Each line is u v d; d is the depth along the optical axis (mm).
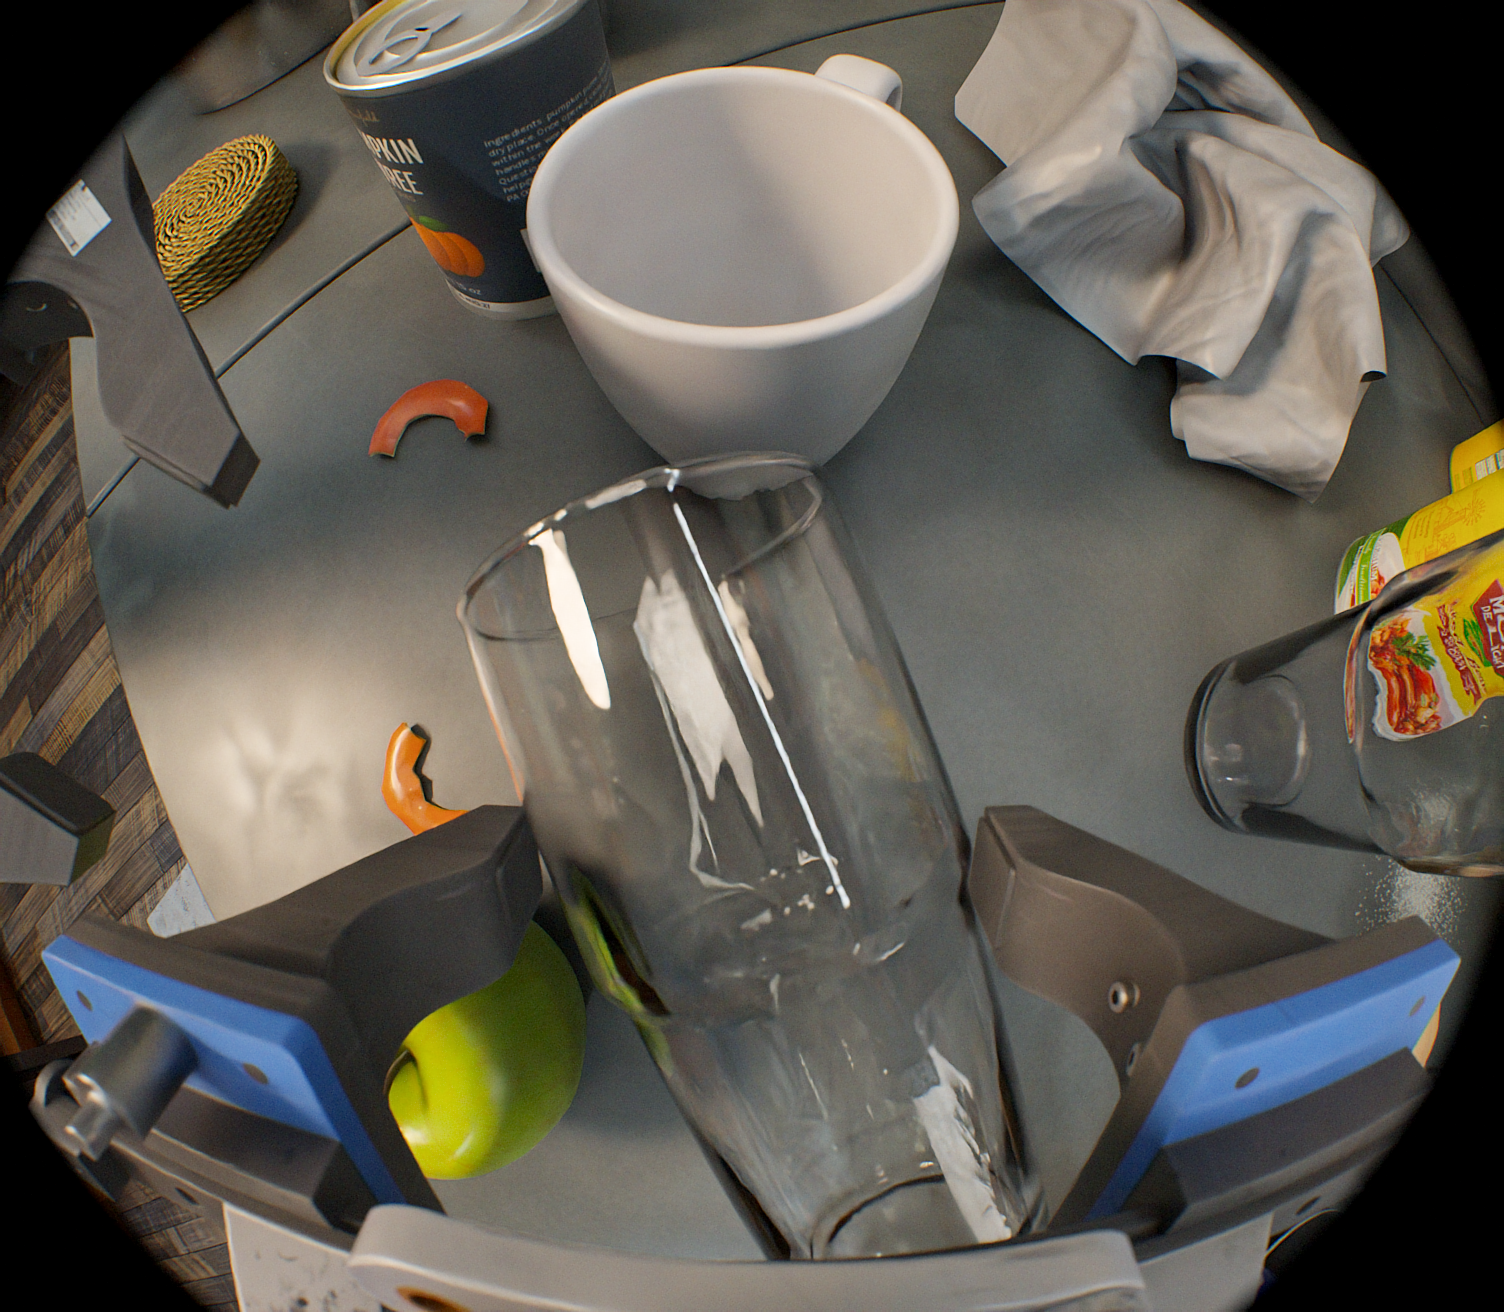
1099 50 153
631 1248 181
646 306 187
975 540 209
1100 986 90
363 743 207
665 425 150
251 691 211
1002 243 188
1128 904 85
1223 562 205
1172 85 137
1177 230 179
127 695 214
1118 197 160
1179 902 82
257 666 212
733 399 130
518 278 202
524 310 221
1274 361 175
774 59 244
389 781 201
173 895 642
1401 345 216
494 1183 186
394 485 219
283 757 208
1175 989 53
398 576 214
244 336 233
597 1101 190
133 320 66
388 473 220
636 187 149
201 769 208
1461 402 211
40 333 70
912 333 129
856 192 147
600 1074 191
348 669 211
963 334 219
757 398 129
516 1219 184
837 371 125
